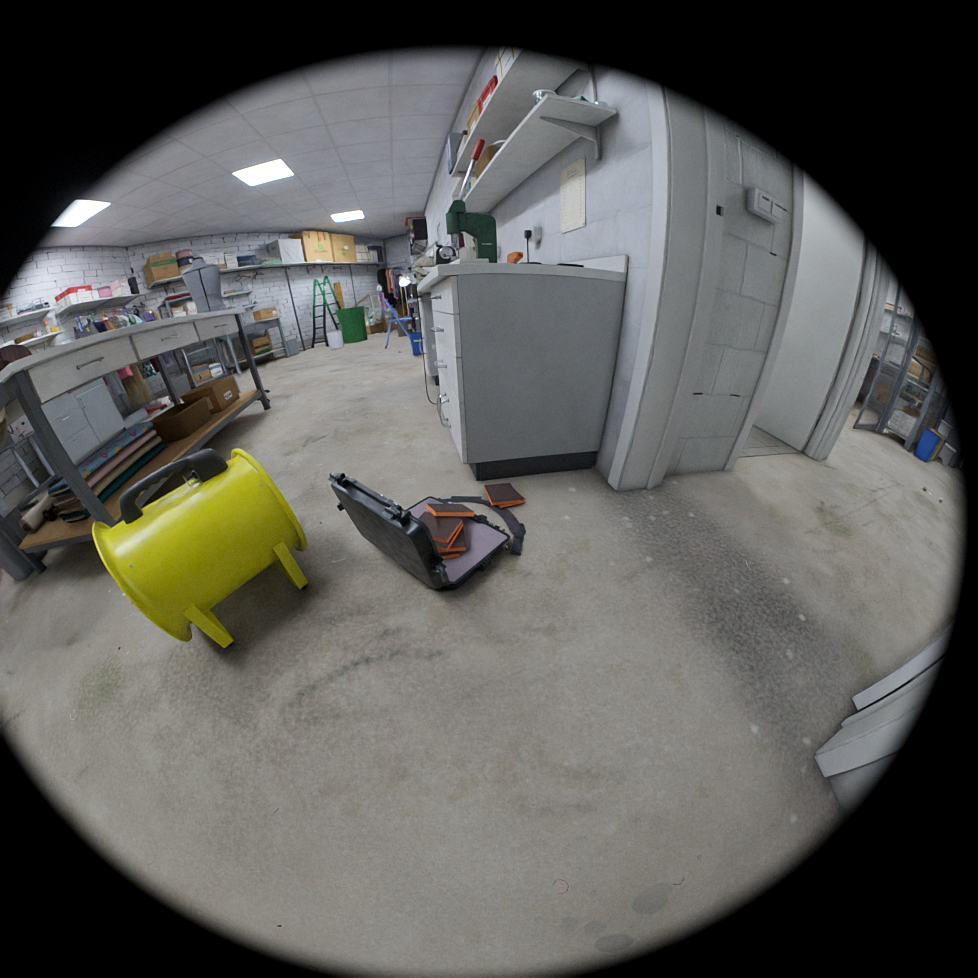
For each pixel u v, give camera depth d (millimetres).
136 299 2907
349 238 5529
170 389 2045
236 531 617
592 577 820
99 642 654
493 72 722
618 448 1065
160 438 1348
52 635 641
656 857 295
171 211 2056
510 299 799
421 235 4830
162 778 398
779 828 252
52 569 919
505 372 955
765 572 752
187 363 3804
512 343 893
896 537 744
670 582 776
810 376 1169
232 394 1984
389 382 2627
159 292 3193
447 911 267
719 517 972
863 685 399
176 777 409
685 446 1104
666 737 470
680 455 1132
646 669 595
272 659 665
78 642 640
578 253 957
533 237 1164
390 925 242
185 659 647
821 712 401
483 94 647
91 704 492
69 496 809
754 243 566
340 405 2196
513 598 788
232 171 1752
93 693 519
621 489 1127
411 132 1782
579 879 293
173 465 555
